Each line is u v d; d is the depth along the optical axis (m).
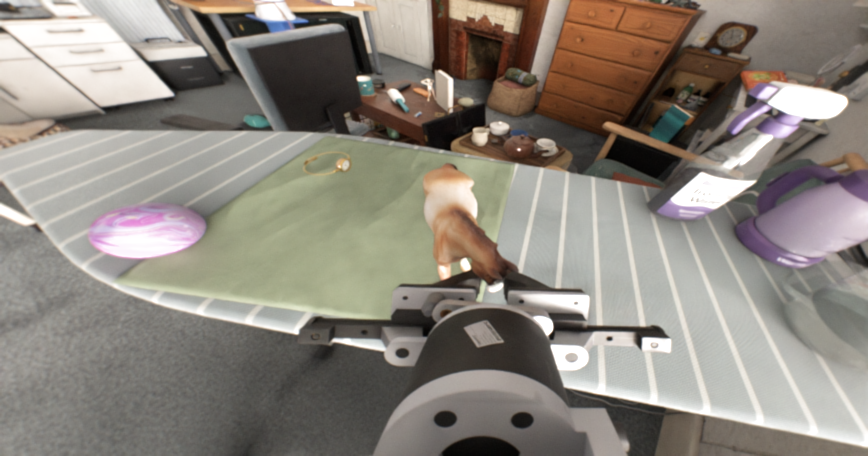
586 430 0.075
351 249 0.324
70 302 0.929
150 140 0.433
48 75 1.529
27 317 0.881
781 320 0.322
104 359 0.824
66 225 0.304
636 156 1.522
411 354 0.122
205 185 0.374
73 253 0.282
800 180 0.404
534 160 1.293
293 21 1.778
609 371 0.258
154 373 0.814
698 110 2.106
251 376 0.836
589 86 2.182
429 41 2.973
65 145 0.401
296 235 0.330
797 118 0.289
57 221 0.306
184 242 0.281
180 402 0.772
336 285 0.288
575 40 1.985
